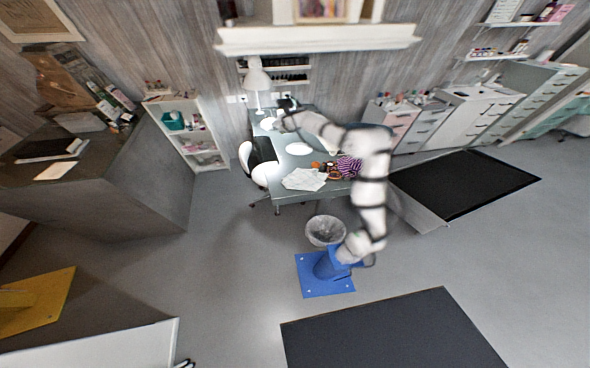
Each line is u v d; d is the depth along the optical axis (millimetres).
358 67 1749
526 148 2623
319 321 1211
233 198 1982
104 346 735
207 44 1387
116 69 1414
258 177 1473
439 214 1406
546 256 1516
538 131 2580
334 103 2043
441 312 1243
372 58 1701
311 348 1117
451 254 1532
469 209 1754
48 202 1007
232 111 1896
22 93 1434
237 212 1849
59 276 1413
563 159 2438
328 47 663
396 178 1729
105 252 1559
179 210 1640
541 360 1079
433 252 1545
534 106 2066
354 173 1162
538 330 1177
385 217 1798
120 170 1060
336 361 1076
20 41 1174
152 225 1464
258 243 1610
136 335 891
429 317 1224
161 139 1629
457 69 1964
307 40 634
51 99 1217
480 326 1192
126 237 1563
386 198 1755
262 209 1874
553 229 1694
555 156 2485
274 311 1256
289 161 1268
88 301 1304
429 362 1071
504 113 2117
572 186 2084
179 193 1720
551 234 1658
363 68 1766
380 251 1553
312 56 1592
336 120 2258
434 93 2004
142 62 1407
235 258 1517
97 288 1363
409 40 676
